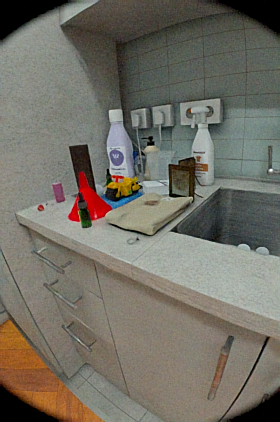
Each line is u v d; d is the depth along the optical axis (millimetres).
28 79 533
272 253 618
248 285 246
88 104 726
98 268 434
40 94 575
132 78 842
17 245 607
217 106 649
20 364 936
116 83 815
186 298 264
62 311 754
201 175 681
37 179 626
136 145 936
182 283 262
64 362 843
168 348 388
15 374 876
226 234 694
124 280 388
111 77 786
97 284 467
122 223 413
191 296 257
